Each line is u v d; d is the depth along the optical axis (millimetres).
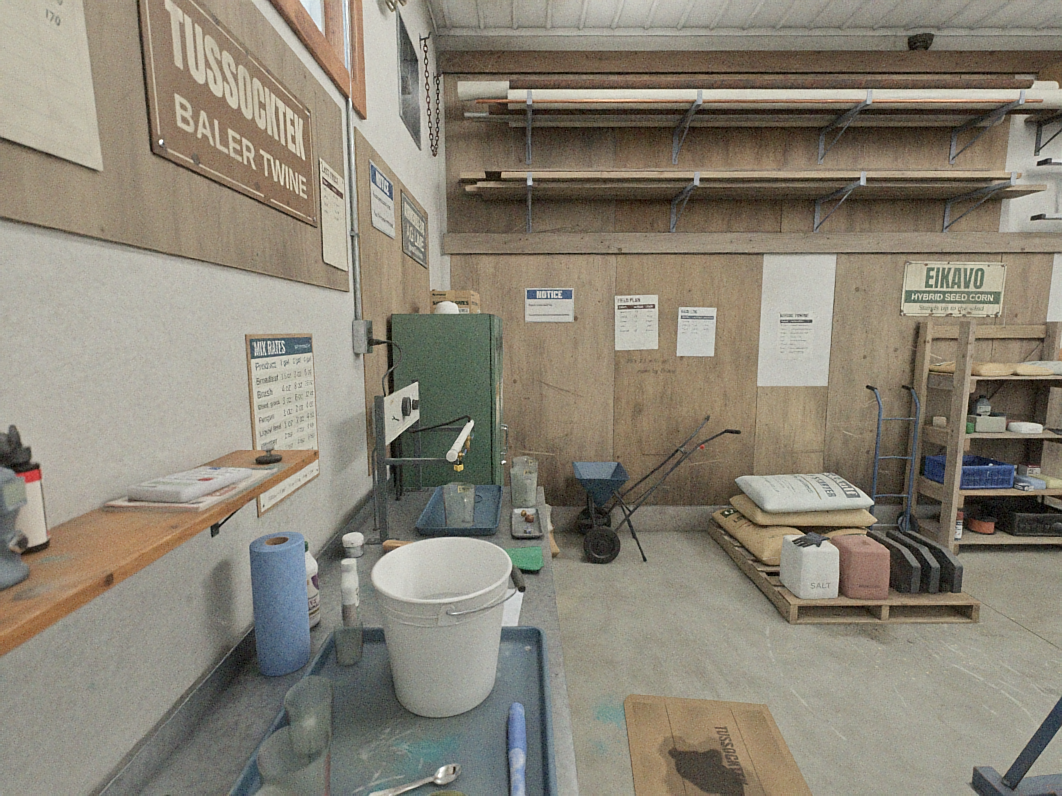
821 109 3335
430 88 3349
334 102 1625
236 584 1080
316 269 1480
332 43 1796
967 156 3658
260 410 1172
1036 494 3483
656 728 2004
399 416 1802
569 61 3540
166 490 731
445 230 3709
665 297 3766
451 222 3693
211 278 998
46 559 565
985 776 1590
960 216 3579
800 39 3567
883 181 3342
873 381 3851
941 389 3861
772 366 3842
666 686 2245
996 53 3549
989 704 2132
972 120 3474
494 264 3731
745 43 3568
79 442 701
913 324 3801
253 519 1149
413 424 2135
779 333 3811
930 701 2150
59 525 664
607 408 3864
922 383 3745
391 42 2364
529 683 978
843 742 1938
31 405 633
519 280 3746
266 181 1184
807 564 2720
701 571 3311
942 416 3886
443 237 3714
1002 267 3749
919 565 2710
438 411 2261
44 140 635
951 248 3707
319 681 985
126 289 785
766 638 2592
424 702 885
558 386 3842
